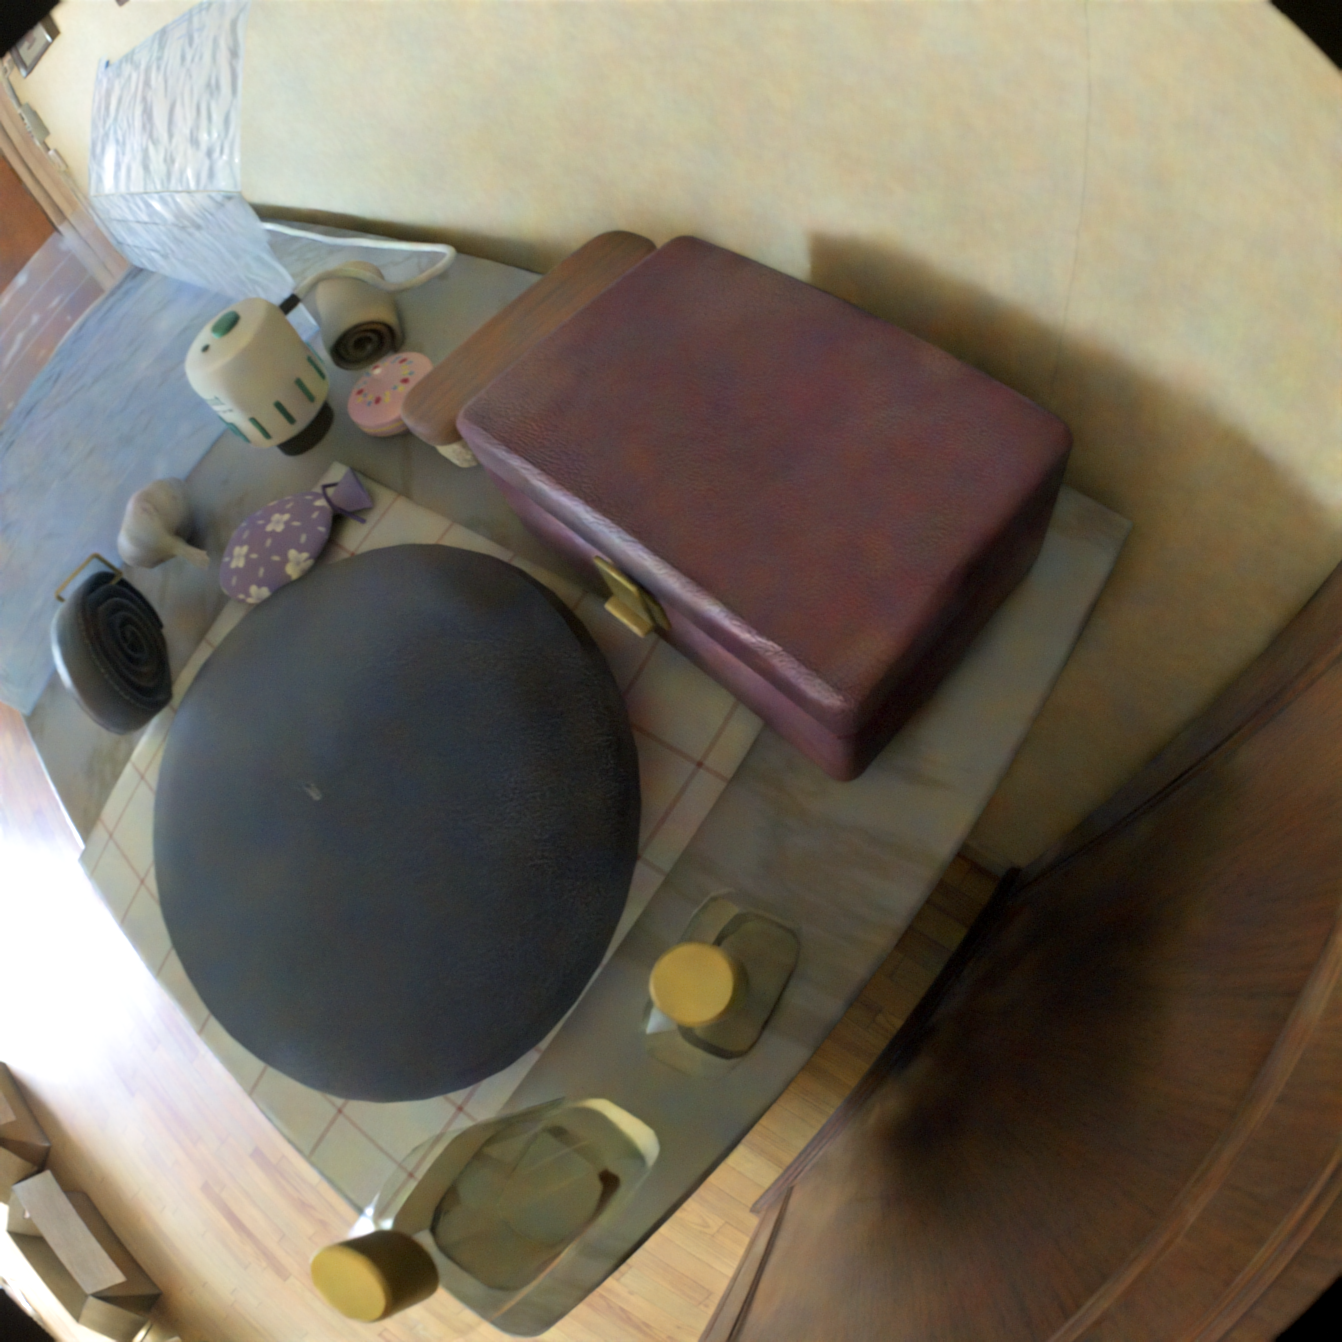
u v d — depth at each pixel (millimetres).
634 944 309
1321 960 119
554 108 346
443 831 294
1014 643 321
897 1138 490
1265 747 253
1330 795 166
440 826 295
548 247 482
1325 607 239
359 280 462
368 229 600
